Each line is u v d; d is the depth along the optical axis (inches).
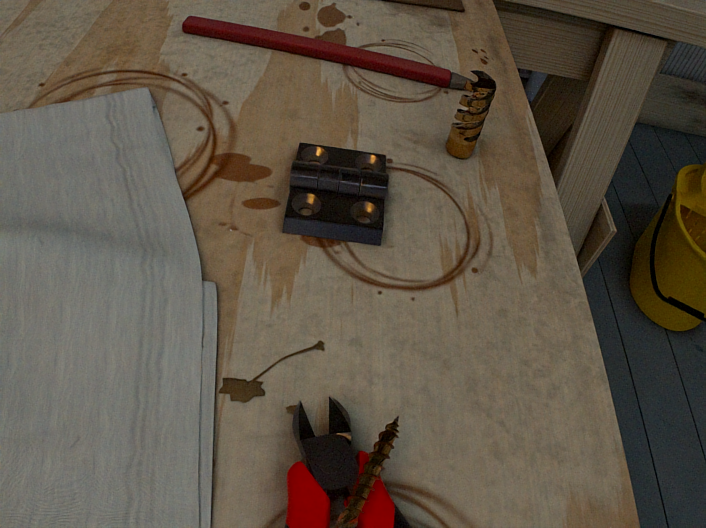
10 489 5.72
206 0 12.94
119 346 7.02
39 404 6.38
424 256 8.87
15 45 10.94
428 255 8.89
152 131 9.62
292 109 10.67
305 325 7.80
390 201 9.50
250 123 10.24
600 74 22.49
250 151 9.77
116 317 7.13
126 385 6.75
